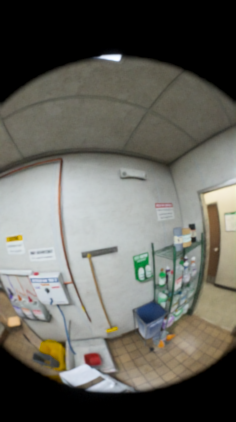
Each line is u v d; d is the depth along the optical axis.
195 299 0.908
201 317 0.691
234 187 0.809
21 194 0.612
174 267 0.711
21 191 0.611
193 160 0.843
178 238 0.841
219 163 0.522
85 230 0.830
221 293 0.889
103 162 0.924
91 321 0.741
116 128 0.592
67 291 0.709
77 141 0.664
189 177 0.997
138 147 0.894
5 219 0.526
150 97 0.233
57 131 0.452
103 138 0.706
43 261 0.672
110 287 0.863
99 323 0.767
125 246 0.945
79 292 0.755
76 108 0.292
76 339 0.605
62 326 0.600
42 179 0.700
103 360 0.330
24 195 0.627
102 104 0.310
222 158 0.456
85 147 0.783
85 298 0.766
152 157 1.089
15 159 0.463
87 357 0.334
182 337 0.504
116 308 0.860
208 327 0.403
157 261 1.070
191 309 0.924
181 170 1.085
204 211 0.897
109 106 0.338
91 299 0.785
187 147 0.776
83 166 0.849
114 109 0.373
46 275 0.604
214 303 0.793
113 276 0.883
